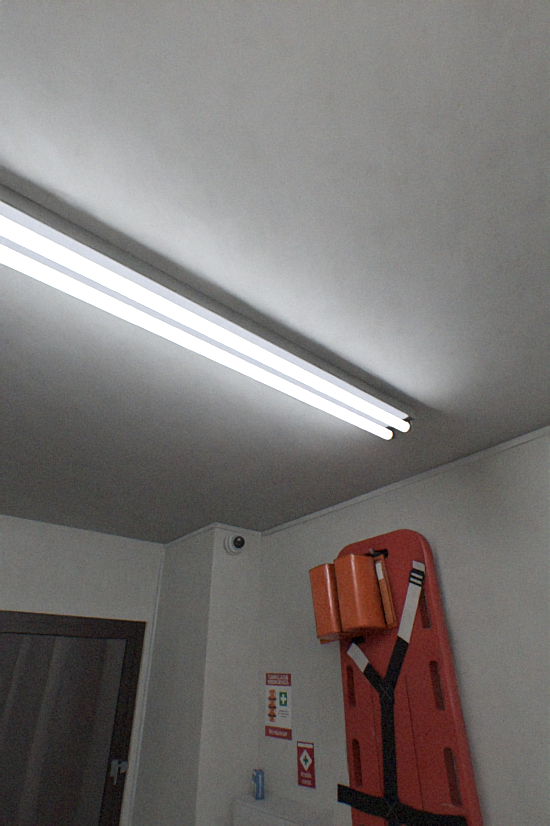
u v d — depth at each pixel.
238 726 1.894
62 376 1.174
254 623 2.156
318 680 1.782
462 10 0.527
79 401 1.280
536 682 1.201
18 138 0.654
